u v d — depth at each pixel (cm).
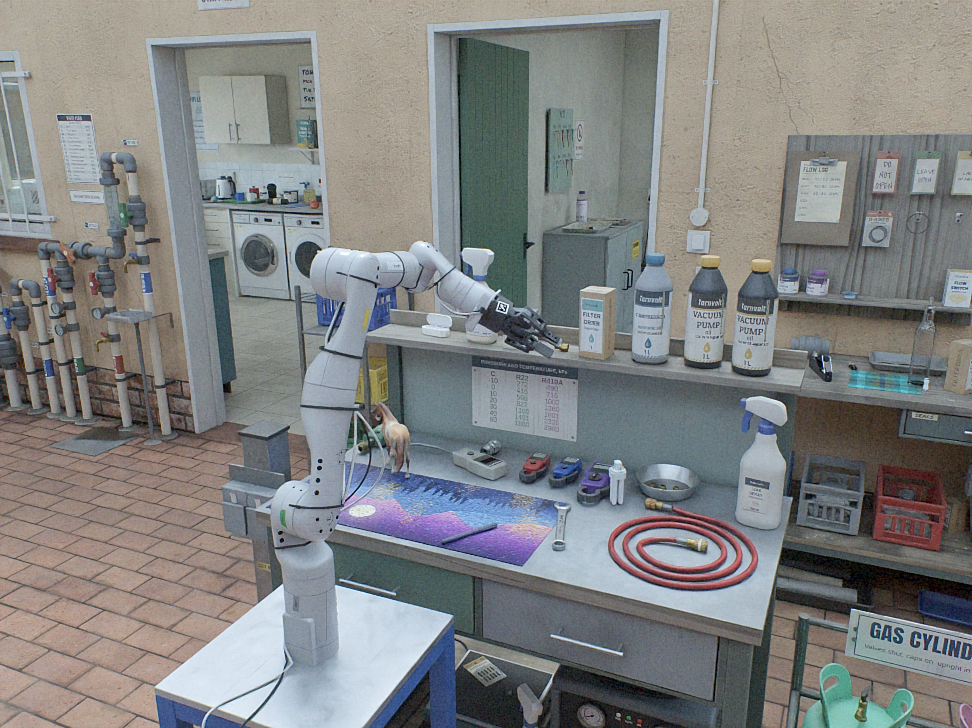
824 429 319.5
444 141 361.2
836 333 308.0
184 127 428.2
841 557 282.5
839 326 306.9
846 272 299.0
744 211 309.6
